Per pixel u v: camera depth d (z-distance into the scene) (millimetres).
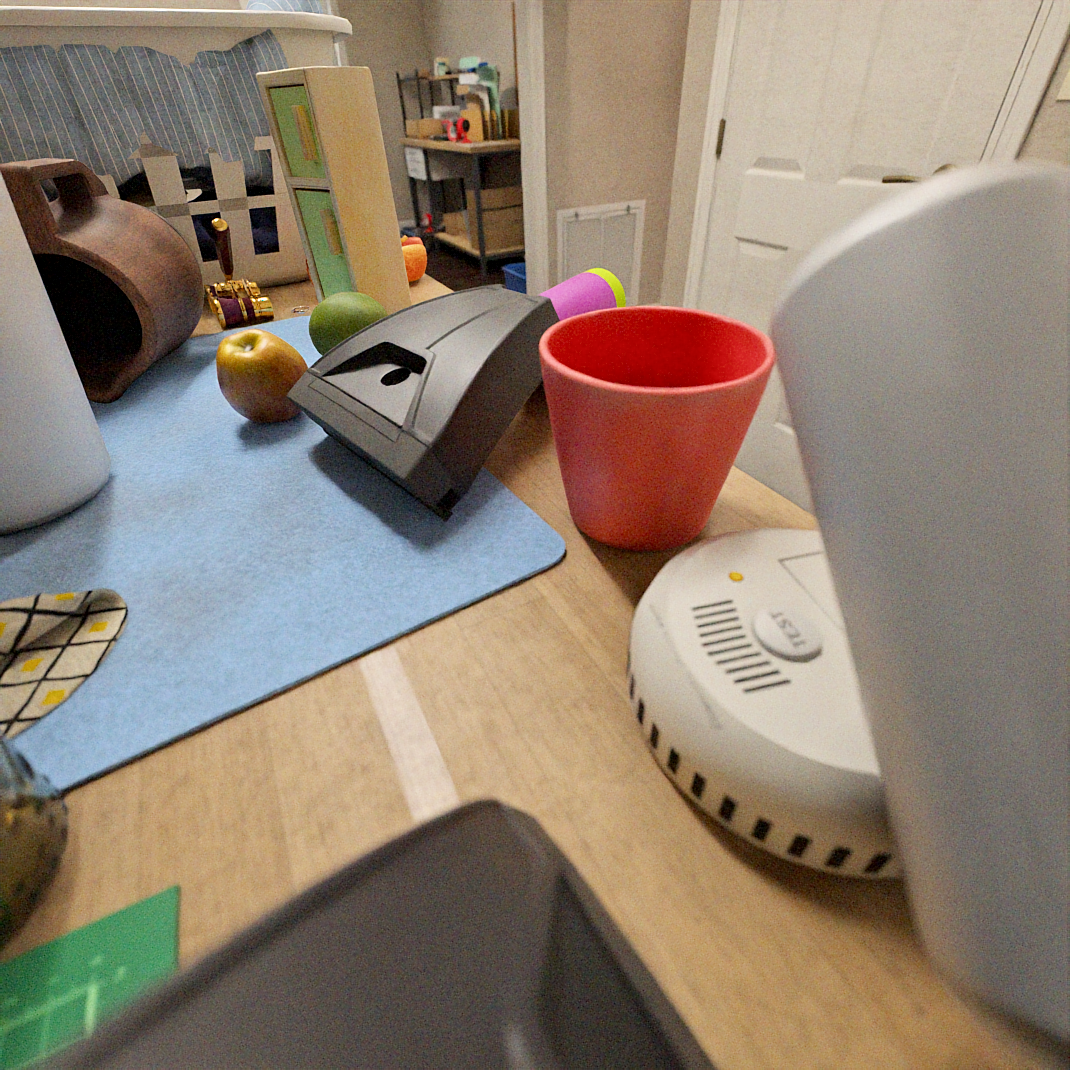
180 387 466
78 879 172
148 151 580
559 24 2484
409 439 282
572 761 197
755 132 1654
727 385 215
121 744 205
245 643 242
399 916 86
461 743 204
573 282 484
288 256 706
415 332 332
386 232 544
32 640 238
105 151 563
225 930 160
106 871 174
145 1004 59
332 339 447
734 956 151
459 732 208
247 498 331
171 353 532
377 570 276
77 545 300
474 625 249
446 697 220
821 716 163
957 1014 140
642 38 2677
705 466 243
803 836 156
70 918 164
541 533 295
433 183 6220
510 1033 80
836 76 1403
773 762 156
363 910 83
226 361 360
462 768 196
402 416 295
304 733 209
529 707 215
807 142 1527
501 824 134
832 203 1513
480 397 297
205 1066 57
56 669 231
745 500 317
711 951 152
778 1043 137
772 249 1730
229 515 318
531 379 338
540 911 109
